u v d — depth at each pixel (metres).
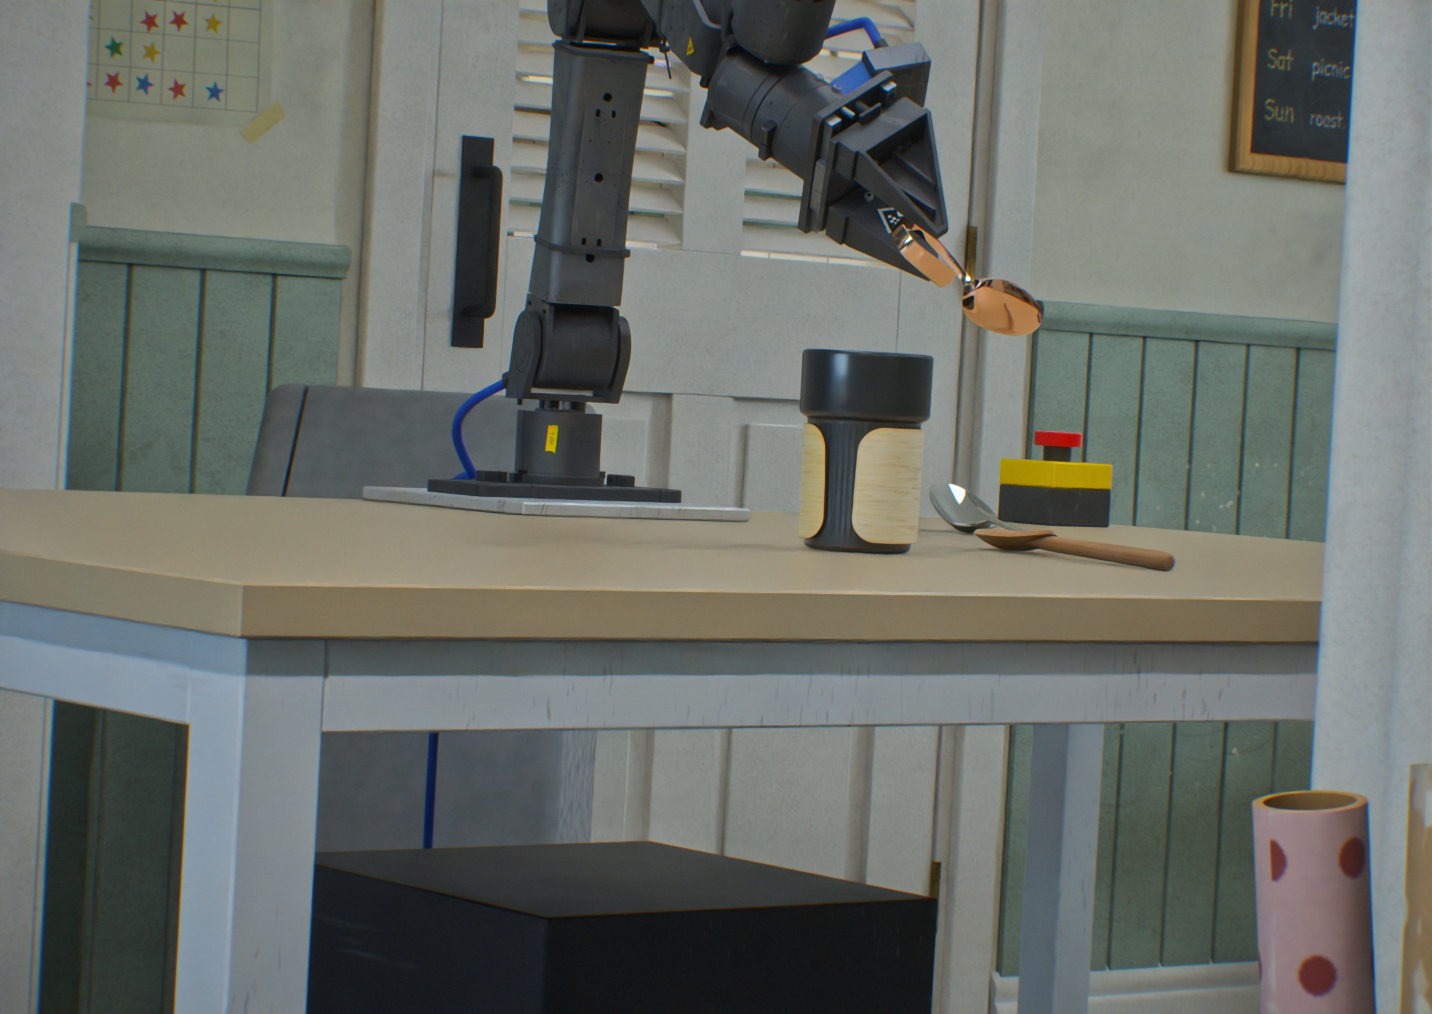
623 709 1.933
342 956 2.662
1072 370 5.072
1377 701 1.961
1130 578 2.352
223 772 1.806
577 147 2.929
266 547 2.135
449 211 4.486
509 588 1.875
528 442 2.978
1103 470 3.365
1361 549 1.975
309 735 1.820
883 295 4.886
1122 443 5.133
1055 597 2.097
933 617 2.043
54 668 1.929
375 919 2.633
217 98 4.291
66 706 4.208
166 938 4.302
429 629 1.847
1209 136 5.211
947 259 2.562
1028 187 4.996
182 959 1.829
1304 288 5.335
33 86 3.546
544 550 2.291
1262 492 5.295
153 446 4.257
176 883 4.302
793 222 4.796
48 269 3.564
